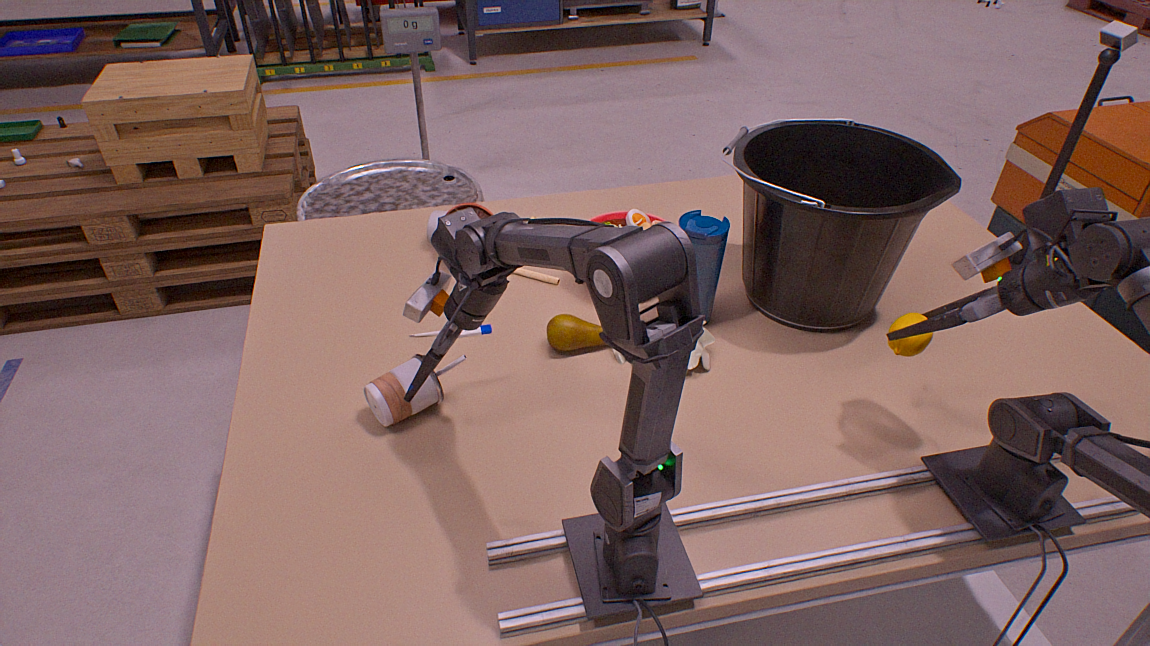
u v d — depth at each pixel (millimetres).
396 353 1259
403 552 954
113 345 2643
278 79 4656
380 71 4763
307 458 1078
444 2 5963
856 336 1289
